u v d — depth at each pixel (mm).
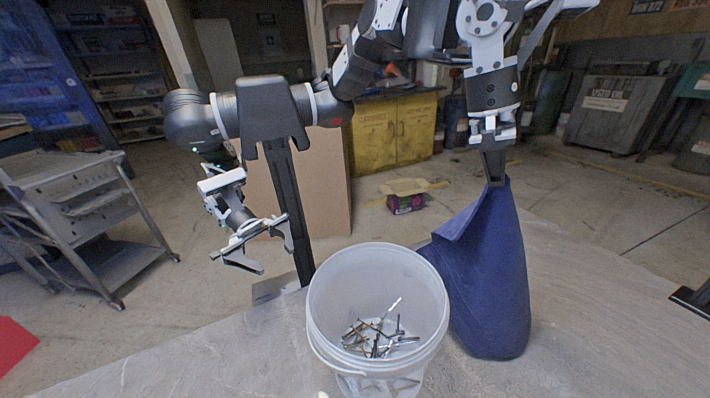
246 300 1510
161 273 1761
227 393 431
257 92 486
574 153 3072
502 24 239
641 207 2037
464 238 392
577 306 525
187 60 2237
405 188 2291
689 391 390
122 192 1397
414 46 330
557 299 543
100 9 4201
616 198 2173
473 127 294
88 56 4389
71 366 1239
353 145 2649
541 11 3510
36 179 1149
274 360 473
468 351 463
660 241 1695
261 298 951
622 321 492
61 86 2702
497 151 299
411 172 2922
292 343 499
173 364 480
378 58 490
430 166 3033
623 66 2661
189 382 450
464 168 2917
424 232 1952
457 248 408
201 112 481
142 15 4425
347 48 476
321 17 2491
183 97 479
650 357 434
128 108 4915
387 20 359
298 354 480
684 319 487
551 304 533
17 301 1629
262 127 519
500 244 352
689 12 2546
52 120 2894
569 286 569
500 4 230
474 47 258
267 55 5299
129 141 4768
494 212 346
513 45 2712
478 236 371
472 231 378
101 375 471
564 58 3613
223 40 3534
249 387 437
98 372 476
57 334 1399
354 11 2583
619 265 610
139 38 4539
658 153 2883
